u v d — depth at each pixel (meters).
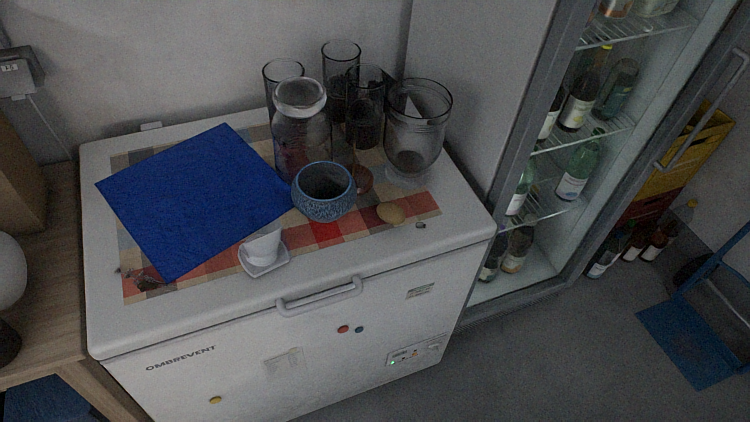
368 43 1.480
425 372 1.803
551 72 0.930
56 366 1.014
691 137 1.255
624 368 1.852
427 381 1.782
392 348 1.491
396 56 1.557
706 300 2.063
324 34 1.401
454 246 1.143
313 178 1.126
